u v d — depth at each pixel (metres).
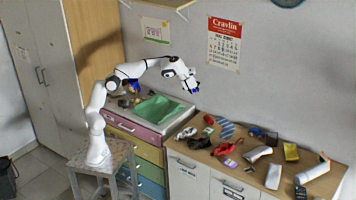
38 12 2.849
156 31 2.972
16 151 3.903
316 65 2.271
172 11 2.776
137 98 3.058
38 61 3.206
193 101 3.086
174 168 2.811
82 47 2.904
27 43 3.179
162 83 3.219
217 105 2.940
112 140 3.005
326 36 2.149
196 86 2.677
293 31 2.261
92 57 3.022
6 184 3.343
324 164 2.363
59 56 2.956
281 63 2.415
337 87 2.252
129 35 3.194
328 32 2.131
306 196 2.211
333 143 2.450
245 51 2.543
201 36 2.718
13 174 3.585
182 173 2.777
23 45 3.240
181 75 2.567
